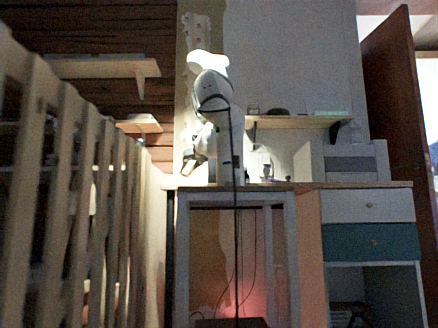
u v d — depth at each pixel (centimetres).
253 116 162.6
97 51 195.8
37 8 202.0
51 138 184.7
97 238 70.2
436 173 370.5
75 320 59.0
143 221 109.3
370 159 135.6
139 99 189.3
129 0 203.0
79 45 196.7
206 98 95.8
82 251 62.2
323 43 191.7
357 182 120.4
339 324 145.4
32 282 140.6
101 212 72.1
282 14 195.8
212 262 166.3
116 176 82.8
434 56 346.7
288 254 82.4
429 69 369.7
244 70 188.2
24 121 45.2
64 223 55.3
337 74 187.5
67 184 56.5
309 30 193.5
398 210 118.4
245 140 179.5
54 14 201.0
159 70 186.1
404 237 116.5
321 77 187.2
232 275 163.8
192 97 120.7
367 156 135.9
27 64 47.0
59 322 56.2
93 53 196.3
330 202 119.1
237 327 74.5
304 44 191.6
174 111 187.6
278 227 169.8
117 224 82.7
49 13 201.1
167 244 118.4
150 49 196.2
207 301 162.4
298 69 188.2
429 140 541.3
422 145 155.5
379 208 118.6
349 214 118.2
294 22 194.6
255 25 194.2
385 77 183.1
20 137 44.8
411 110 163.0
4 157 182.4
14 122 166.9
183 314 77.1
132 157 97.1
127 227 91.2
